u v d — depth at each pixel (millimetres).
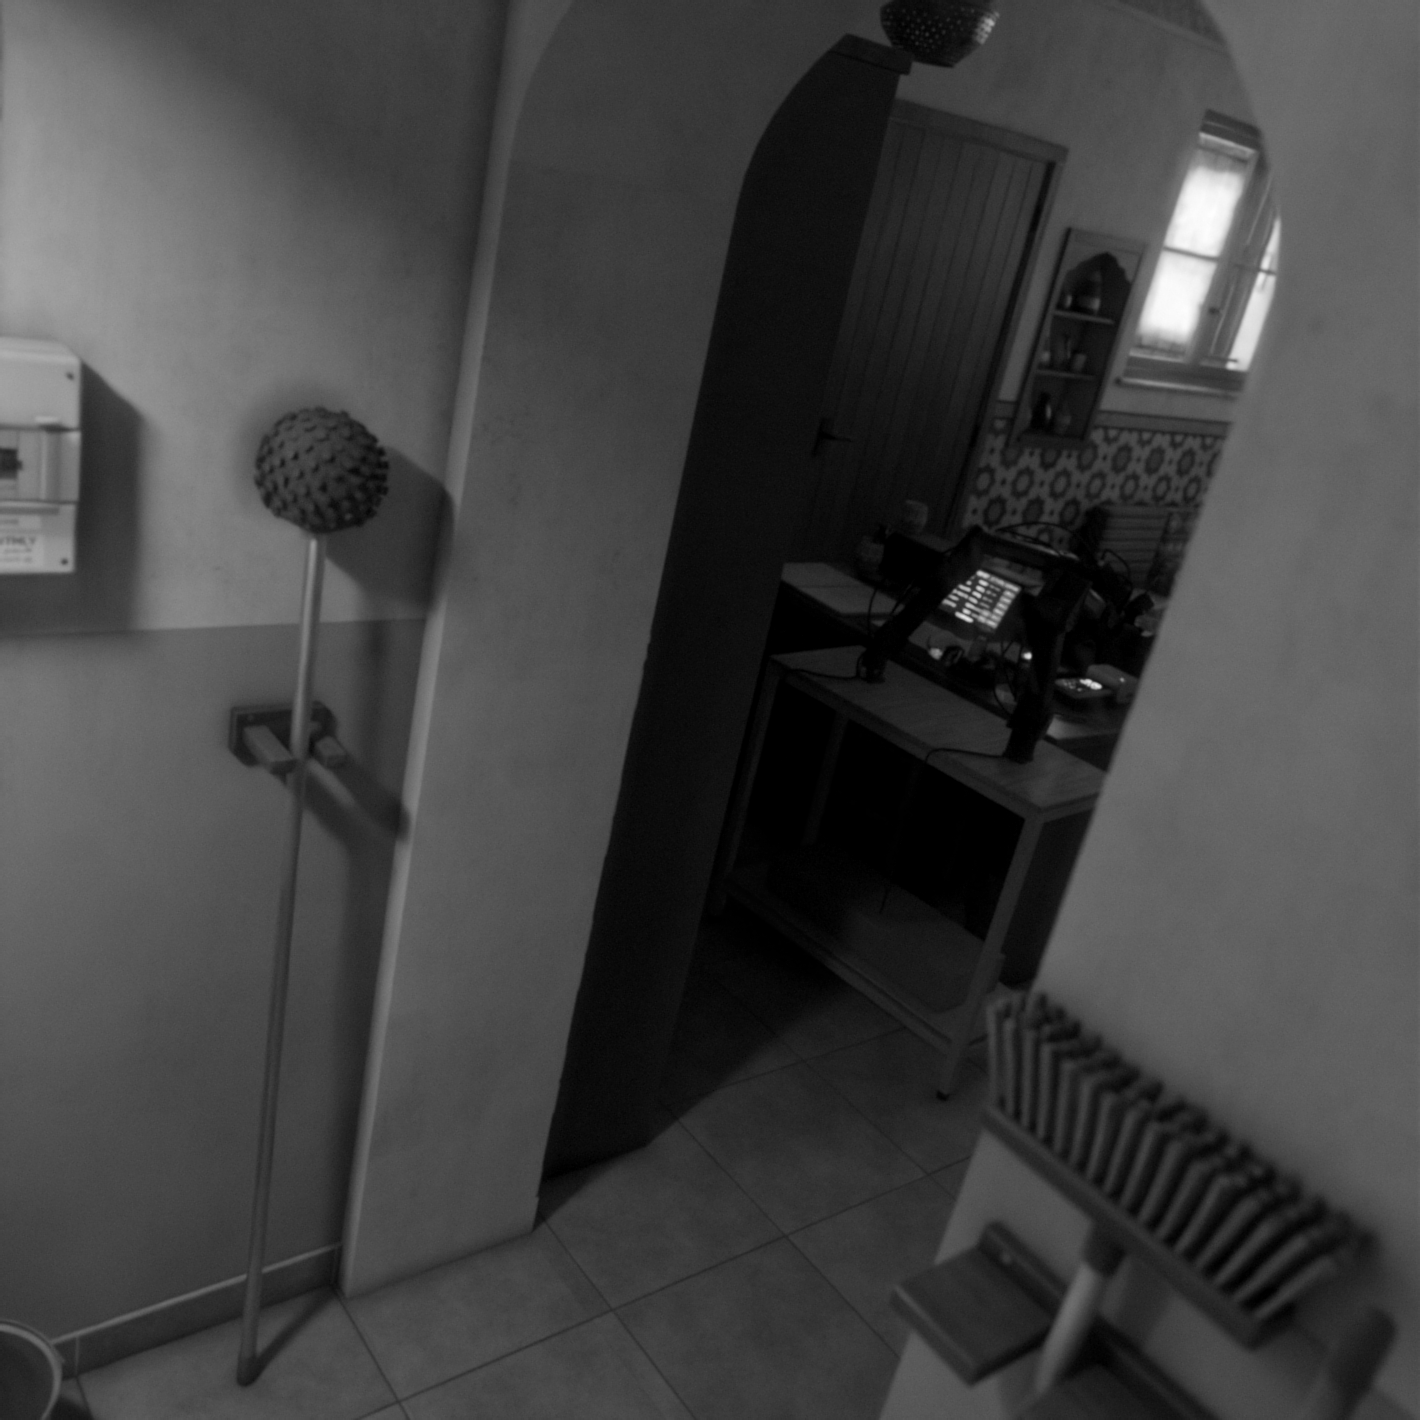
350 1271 2239
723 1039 3145
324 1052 2065
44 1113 1816
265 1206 1961
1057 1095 1018
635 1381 2226
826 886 3402
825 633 3871
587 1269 2424
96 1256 1969
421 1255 2322
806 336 2110
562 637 1940
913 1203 2759
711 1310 2395
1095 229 5399
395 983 2026
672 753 2321
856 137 2007
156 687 1658
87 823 1678
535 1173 2414
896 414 5170
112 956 1777
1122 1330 1041
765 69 1661
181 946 1834
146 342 1485
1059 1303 1063
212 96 1422
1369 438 844
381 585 1786
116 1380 2038
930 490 5468
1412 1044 853
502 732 1947
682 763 2346
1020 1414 974
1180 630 957
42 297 1406
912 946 3213
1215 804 946
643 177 1706
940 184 4817
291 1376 2104
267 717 1745
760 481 2180
